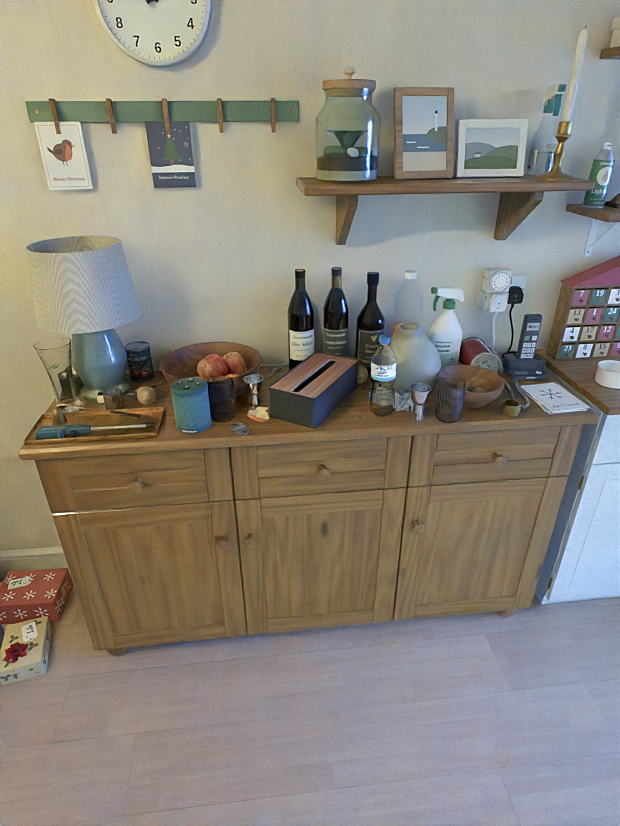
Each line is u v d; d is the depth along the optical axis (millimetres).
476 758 1343
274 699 1483
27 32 1154
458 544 1495
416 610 1607
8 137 1246
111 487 1270
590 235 1516
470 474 1368
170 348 1546
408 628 1689
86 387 1379
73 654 1613
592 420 1301
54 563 1875
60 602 1736
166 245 1404
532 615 1731
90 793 1277
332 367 1367
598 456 1414
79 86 1212
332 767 1326
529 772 1313
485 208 1450
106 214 1351
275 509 1353
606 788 1281
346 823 1220
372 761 1338
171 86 1232
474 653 1608
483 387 1394
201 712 1452
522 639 1651
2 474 1691
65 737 1395
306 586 1510
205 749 1366
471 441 1316
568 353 1575
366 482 1343
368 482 1343
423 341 1349
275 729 1410
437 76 1282
